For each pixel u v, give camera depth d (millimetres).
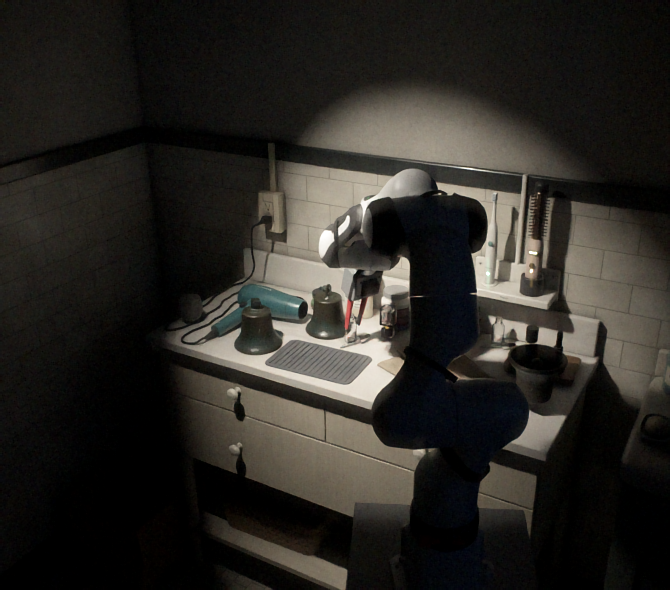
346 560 2219
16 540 2274
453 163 1929
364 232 1299
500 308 1980
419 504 1282
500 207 1901
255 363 1900
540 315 1931
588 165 1763
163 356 2082
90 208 2266
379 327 2071
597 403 1973
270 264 2314
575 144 1760
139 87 2351
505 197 1884
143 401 2652
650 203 1711
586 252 1835
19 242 2070
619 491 2040
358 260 1670
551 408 1699
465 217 1287
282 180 2203
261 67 2104
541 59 1726
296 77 2061
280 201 2198
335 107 2036
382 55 1913
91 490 2448
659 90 1629
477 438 1197
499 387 1212
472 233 1289
